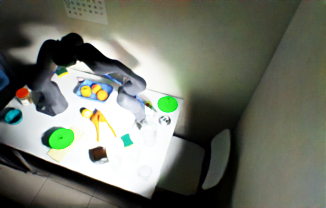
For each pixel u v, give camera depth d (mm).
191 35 1398
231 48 1372
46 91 1521
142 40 1551
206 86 1657
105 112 1718
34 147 1543
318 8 850
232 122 1846
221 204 1580
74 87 1869
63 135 1512
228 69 1488
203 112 1876
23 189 2091
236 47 1357
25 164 2021
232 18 1241
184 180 1697
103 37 1652
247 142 1342
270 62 1331
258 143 1123
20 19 1811
